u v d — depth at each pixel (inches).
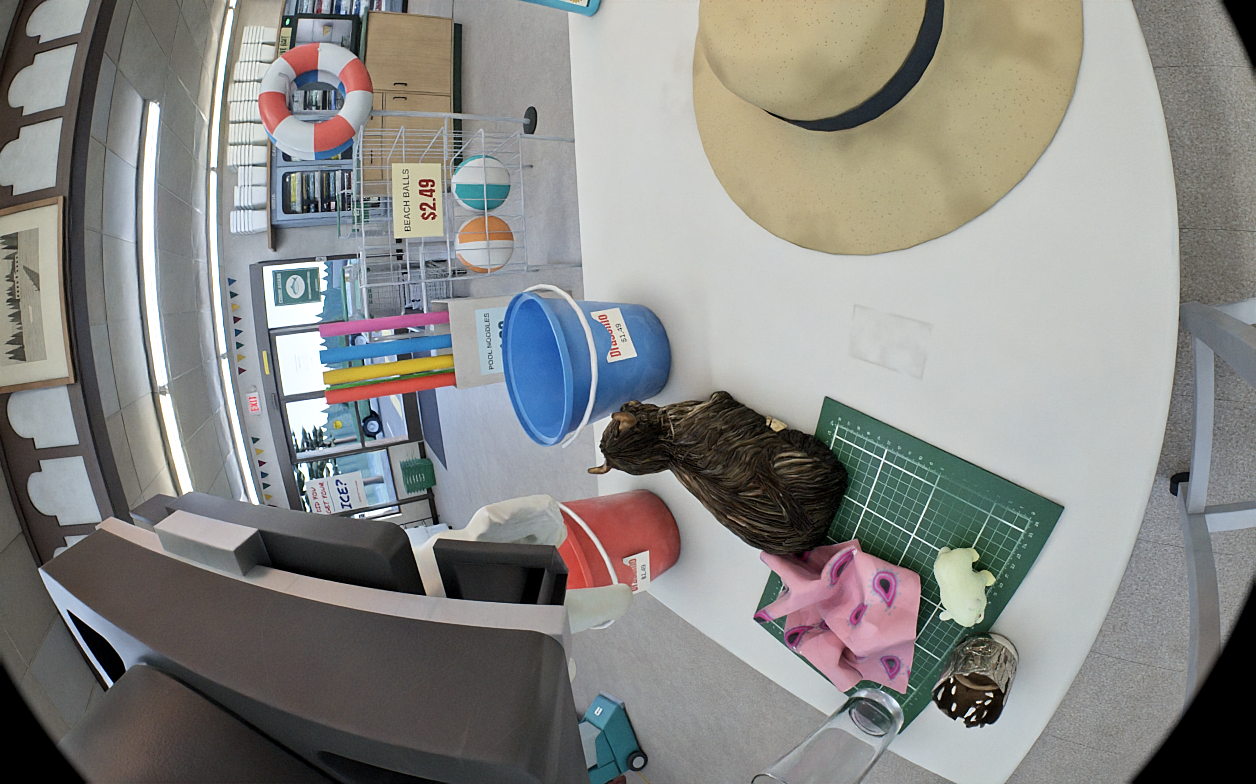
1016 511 9.35
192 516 2.24
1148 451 6.29
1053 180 8.09
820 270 14.77
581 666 113.59
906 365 12.44
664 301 22.00
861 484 13.85
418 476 261.03
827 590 12.97
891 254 12.50
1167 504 17.14
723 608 20.34
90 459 63.07
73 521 58.71
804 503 13.59
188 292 148.72
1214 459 13.86
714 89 17.04
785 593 14.74
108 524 2.16
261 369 223.65
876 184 12.16
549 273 97.86
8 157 44.46
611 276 25.56
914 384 12.25
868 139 11.92
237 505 2.47
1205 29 9.49
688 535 22.22
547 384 23.97
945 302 11.21
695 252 19.84
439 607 2.01
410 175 66.09
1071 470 8.14
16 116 43.46
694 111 18.66
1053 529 8.43
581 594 6.24
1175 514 16.34
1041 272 8.75
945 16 8.88
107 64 64.64
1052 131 7.74
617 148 23.68
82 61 52.92
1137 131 5.85
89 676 50.07
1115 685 16.82
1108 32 5.69
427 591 4.71
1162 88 15.01
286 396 233.91
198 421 143.51
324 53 63.98
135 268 97.31
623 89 22.57
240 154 196.40
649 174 21.77
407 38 128.25
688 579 22.53
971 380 10.70
